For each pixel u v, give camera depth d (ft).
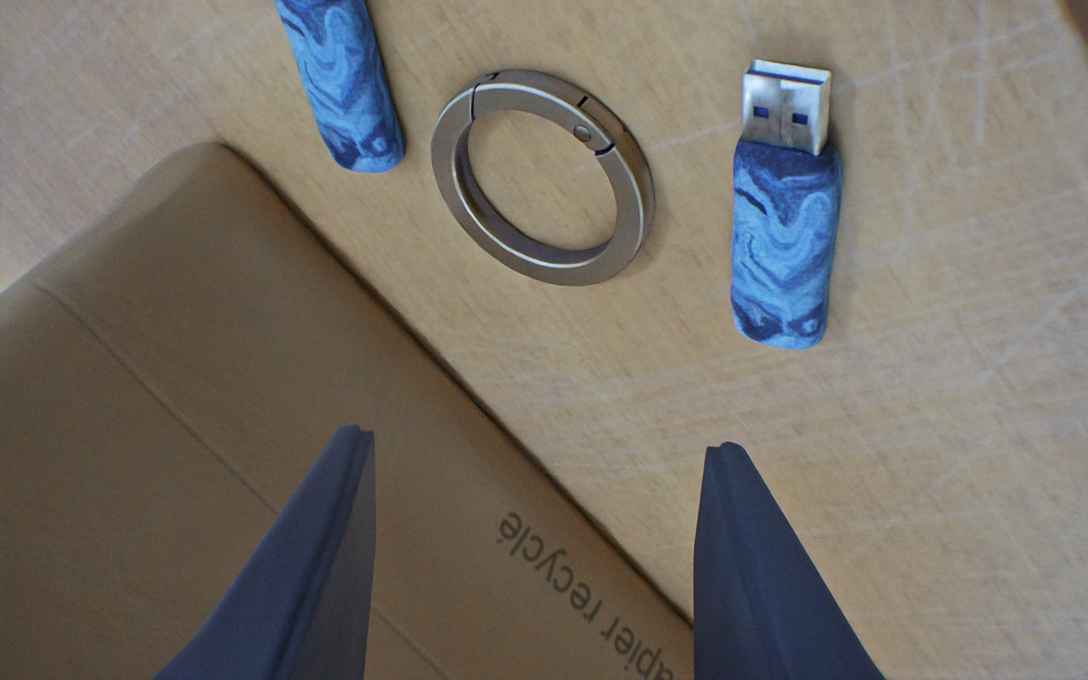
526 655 0.837
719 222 0.665
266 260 0.804
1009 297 0.607
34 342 0.693
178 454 0.730
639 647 0.894
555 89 0.644
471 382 0.873
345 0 0.661
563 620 0.863
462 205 0.728
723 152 0.633
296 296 0.811
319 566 0.269
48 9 0.825
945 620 0.794
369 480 0.320
